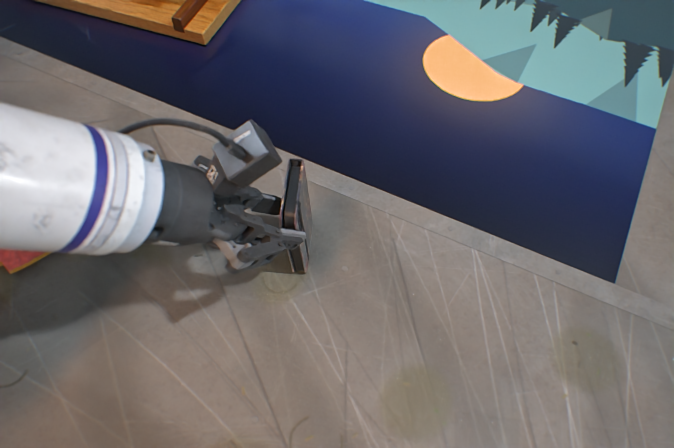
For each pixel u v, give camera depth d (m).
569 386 0.562
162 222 0.376
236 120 0.737
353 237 0.648
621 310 0.612
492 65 0.823
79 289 0.594
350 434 0.526
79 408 0.527
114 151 0.338
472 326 0.593
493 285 0.622
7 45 0.798
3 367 0.545
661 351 0.588
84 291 0.593
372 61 0.814
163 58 0.796
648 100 0.797
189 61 0.795
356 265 0.627
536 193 0.694
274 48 0.820
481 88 0.794
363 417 0.535
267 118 0.741
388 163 0.709
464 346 0.580
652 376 0.572
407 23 0.867
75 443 0.510
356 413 0.537
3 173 0.281
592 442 0.533
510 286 0.622
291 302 0.598
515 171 0.712
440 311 0.601
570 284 0.626
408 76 0.800
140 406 0.530
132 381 0.543
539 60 0.834
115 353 0.558
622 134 0.757
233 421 0.527
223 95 0.761
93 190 0.320
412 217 0.666
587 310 0.610
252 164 0.388
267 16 0.860
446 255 0.640
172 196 0.377
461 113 0.764
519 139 0.743
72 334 0.566
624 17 0.904
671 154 0.745
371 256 0.635
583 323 0.601
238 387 0.545
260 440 0.519
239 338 0.573
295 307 0.595
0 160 0.280
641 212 0.689
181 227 0.391
